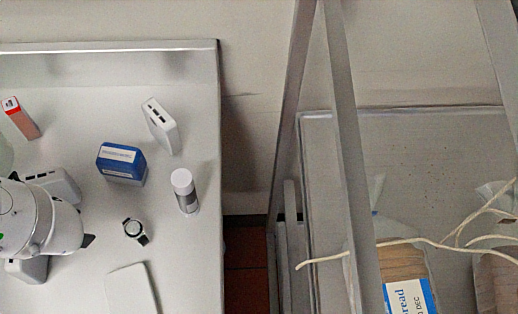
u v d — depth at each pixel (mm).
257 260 1687
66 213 556
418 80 982
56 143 850
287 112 914
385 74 958
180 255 777
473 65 945
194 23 804
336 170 904
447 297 816
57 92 891
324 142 927
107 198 812
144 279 737
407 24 831
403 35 856
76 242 557
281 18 803
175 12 780
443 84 999
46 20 782
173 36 830
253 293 1642
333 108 576
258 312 1617
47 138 853
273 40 852
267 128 1129
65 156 840
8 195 481
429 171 908
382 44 875
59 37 820
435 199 886
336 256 767
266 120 1096
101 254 774
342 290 816
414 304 698
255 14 792
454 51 903
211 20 800
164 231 792
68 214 558
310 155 915
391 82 984
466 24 838
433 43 879
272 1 768
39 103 880
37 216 504
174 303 747
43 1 746
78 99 886
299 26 703
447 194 891
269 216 1433
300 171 889
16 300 742
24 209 492
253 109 1052
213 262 774
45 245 521
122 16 782
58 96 887
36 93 889
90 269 764
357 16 807
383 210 875
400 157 918
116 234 788
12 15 769
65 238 543
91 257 772
